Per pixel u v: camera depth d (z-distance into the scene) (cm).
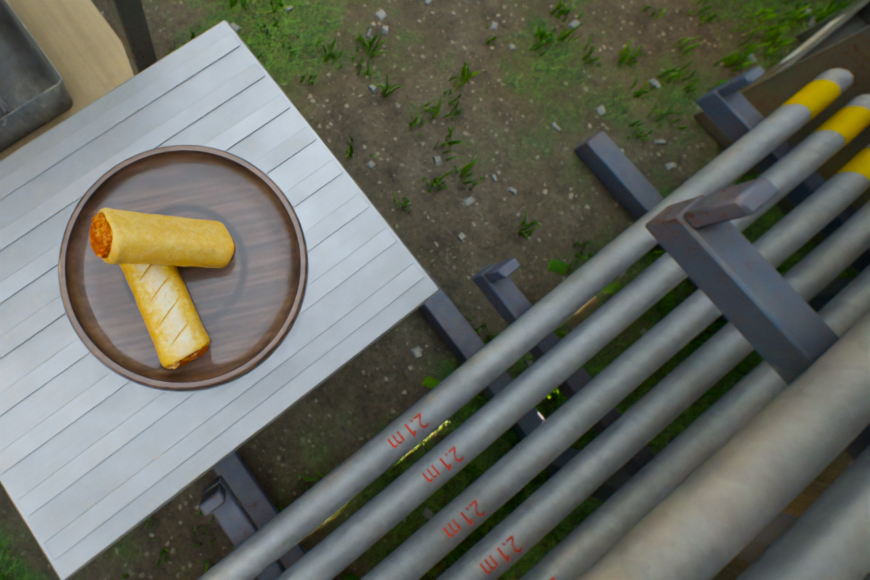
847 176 80.8
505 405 71.7
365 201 63.4
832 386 38.0
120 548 99.6
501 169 117.8
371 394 107.0
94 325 54.1
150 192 57.6
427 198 115.7
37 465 56.2
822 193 80.7
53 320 58.9
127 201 57.3
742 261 43.6
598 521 70.1
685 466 70.7
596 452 71.5
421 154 117.7
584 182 117.9
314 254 61.9
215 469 98.2
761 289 43.2
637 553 35.8
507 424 71.1
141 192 57.6
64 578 54.1
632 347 75.9
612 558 36.6
